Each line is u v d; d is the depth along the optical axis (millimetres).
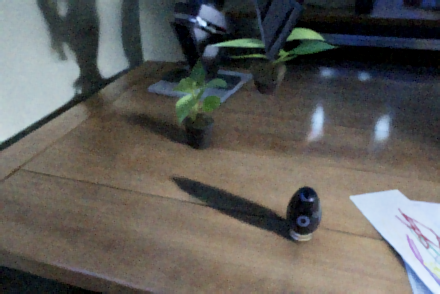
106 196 530
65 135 698
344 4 1826
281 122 731
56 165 604
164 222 480
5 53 688
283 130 701
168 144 660
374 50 2329
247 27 2563
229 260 423
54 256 431
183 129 710
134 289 396
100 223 480
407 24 1608
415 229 460
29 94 758
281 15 440
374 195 522
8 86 705
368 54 2353
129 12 1079
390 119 736
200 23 572
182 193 534
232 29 585
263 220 481
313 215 417
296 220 423
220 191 537
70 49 858
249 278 400
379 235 454
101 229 470
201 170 585
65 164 606
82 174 580
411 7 1829
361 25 3670
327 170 580
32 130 779
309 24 5005
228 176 570
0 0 662
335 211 495
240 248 438
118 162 609
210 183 554
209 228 469
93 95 868
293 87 896
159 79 959
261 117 752
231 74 952
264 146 649
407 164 592
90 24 915
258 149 640
